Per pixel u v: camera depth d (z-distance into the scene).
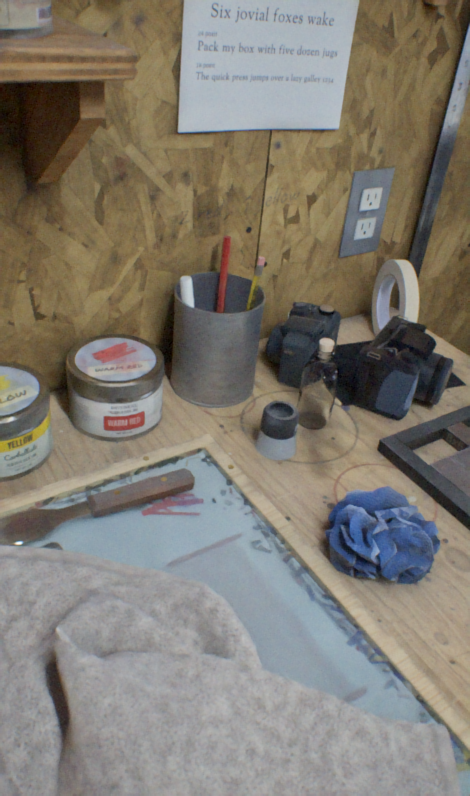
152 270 0.756
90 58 0.437
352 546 0.562
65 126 0.511
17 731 0.420
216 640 0.461
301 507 0.646
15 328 0.701
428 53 0.812
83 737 0.389
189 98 0.669
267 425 0.685
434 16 0.788
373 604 0.561
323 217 0.857
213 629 0.461
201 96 0.675
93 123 0.498
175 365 0.764
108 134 0.647
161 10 0.614
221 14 0.644
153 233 0.732
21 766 0.408
